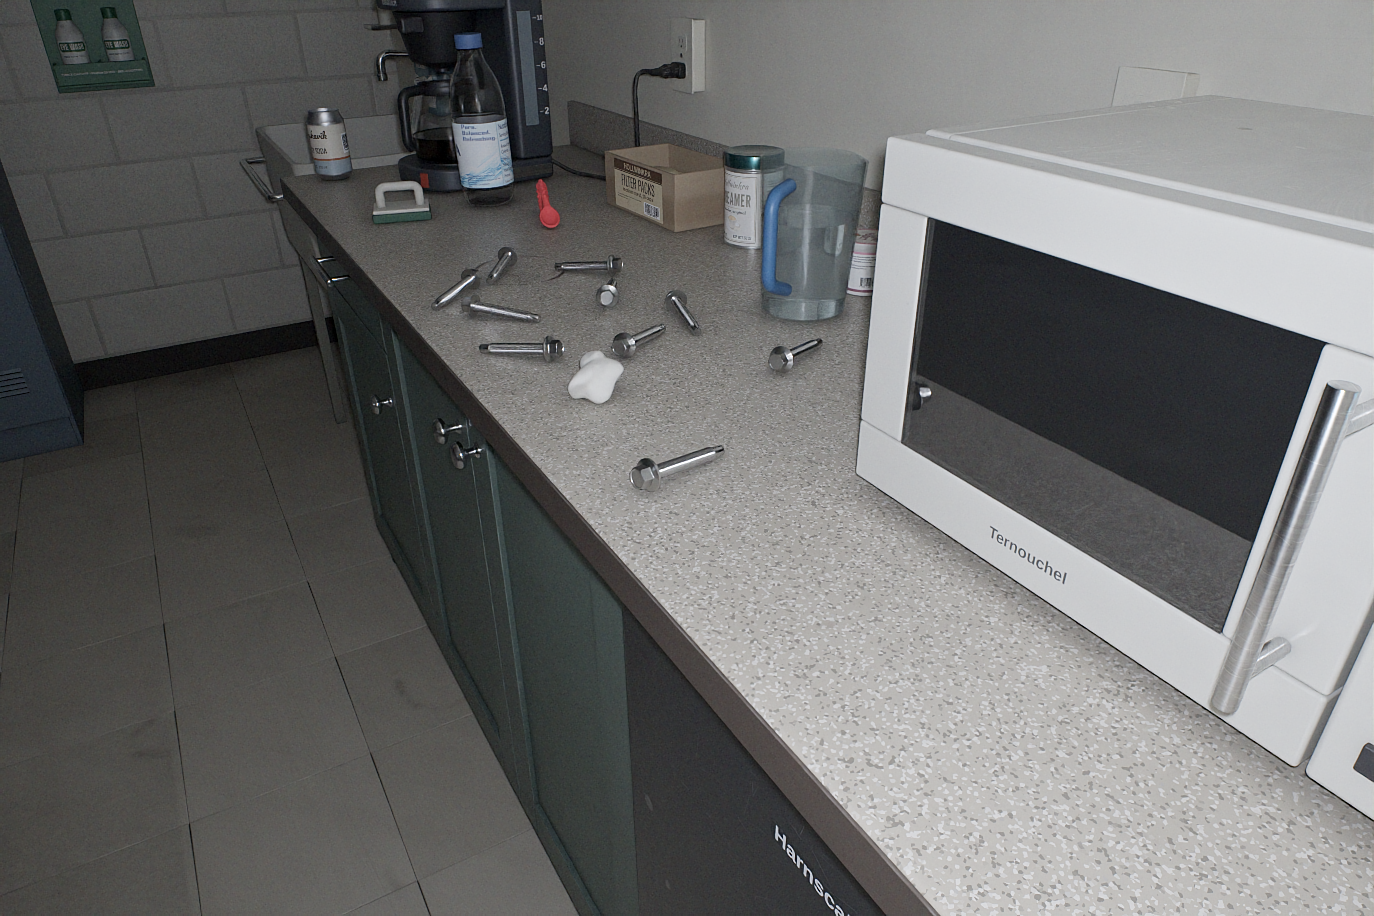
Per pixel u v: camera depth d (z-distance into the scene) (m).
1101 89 0.905
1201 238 0.427
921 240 0.587
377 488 2.018
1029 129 0.598
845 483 0.729
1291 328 0.402
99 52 2.698
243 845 1.497
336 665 1.875
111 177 2.852
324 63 3.021
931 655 0.552
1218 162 0.505
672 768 0.745
